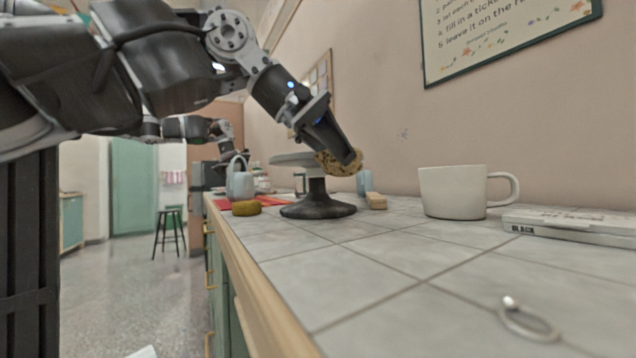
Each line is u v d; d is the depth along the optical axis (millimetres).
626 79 339
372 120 831
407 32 686
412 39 670
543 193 423
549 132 414
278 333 98
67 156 3350
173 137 664
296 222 351
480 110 514
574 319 99
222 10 221
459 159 557
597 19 362
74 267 2504
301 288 138
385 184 780
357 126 910
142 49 179
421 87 647
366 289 134
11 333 324
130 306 1641
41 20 148
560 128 401
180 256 2731
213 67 216
